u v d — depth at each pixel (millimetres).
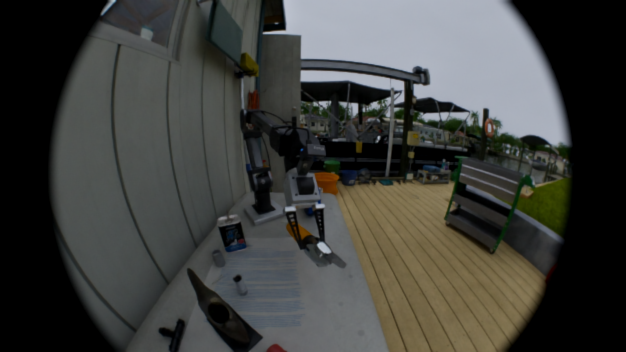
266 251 446
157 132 331
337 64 2523
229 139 833
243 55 686
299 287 327
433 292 675
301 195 355
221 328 131
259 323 226
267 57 1315
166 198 378
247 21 784
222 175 766
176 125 413
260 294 298
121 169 213
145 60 218
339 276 359
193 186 526
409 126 2803
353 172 2796
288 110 1523
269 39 1255
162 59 278
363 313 251
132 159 247
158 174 346
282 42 1294
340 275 362
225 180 799
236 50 611
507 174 673
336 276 360
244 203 753
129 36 140
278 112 1507
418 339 423
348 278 350
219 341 168
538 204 889
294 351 176
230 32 510
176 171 429
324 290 319
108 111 154
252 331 201
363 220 1626
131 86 203
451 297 587
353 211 1823
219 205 726
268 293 304
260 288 315
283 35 1270
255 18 900
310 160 343
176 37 309
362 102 5377
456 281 685
